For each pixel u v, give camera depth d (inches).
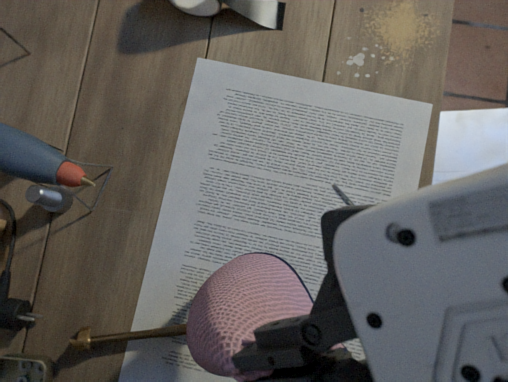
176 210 20.50
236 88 21.14
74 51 21.57
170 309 19.96
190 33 21.56
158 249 20.30
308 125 20.84
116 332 19.92
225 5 21.69
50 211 20.67
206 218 20.42
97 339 19.20
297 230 20.26
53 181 15.42
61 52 21.58
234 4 20.39
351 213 5.97
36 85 21.41
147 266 20.21
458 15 57.76
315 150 20.69
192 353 15.47
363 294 5.05
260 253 16.95
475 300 4.27
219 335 9.18
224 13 21.64
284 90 21.07
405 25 21.33
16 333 20.01
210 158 20.76
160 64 21.40
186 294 20.02
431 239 4.50
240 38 21.47
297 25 21.49
